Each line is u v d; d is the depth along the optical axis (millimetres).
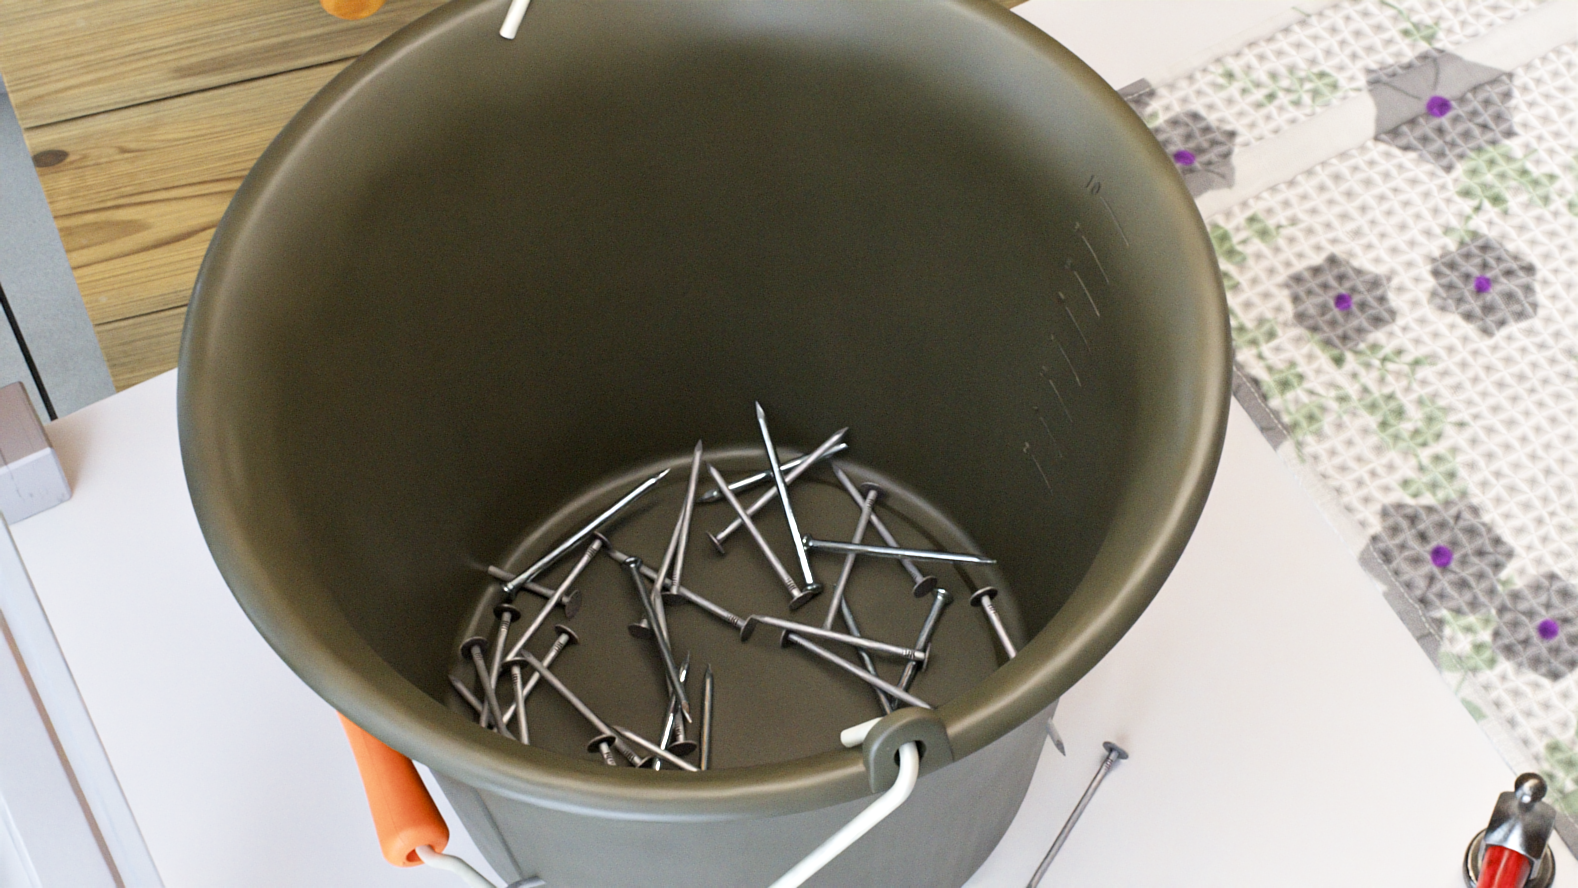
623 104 1216
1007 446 1277
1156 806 1277
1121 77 1450
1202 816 1274
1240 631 1313
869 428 1334
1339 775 1281
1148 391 1114
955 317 1259
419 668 1274
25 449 1333
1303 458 1348
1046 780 1284
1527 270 1389
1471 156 1419
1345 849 1265
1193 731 1292
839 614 1317
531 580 1329
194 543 1351
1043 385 1231
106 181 1849
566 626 1319
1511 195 1408
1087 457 1203
